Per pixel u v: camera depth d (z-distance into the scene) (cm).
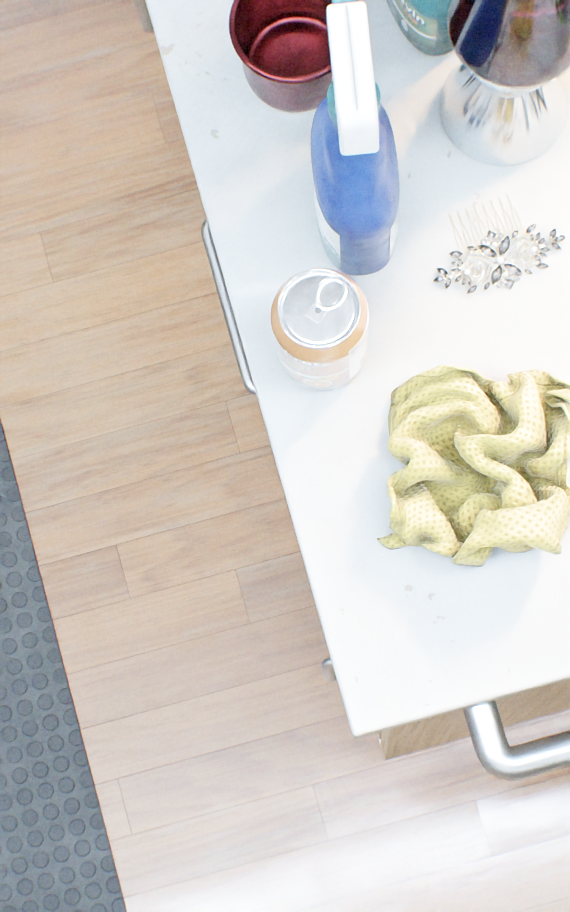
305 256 149.9
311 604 233.7
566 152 150.4
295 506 146.6
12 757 231.8
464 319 148.5
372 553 145.7
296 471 147.0
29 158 244.9
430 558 145.5
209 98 152.4
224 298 157.9
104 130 245.1
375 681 144.1
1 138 245.5
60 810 230.4
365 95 123.9
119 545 235.9
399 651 144.4
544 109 146.3
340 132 124.9
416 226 149.9
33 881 229.2
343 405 147.8
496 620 144.5
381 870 228.0
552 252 149.1
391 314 148.8
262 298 149.5
